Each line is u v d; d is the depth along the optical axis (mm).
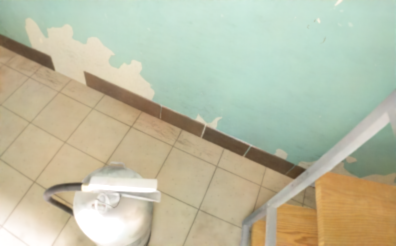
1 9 993
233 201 973
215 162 1059
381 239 472
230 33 688
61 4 841
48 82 1146
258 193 1009
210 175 1021
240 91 833
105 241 486
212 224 909
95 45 942
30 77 1145
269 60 702
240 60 742
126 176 542
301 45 628
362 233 475
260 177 1053
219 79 830
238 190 1003
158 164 1011
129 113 1125
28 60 1205
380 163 802
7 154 910
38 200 840
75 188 457
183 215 911
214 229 899
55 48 1056
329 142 835
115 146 1022
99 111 1104
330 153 477
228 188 1002
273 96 792
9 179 857
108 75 1051
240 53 724
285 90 756
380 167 815
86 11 824
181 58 827
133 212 501
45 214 818
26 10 935
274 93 782
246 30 662
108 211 486
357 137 404
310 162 955
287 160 1000
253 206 974
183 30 741
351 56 588
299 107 781
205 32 717
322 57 626
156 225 874
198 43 756
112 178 446
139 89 1039
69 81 1171
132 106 1141
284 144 937
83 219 481
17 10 957
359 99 666
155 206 913
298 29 600
